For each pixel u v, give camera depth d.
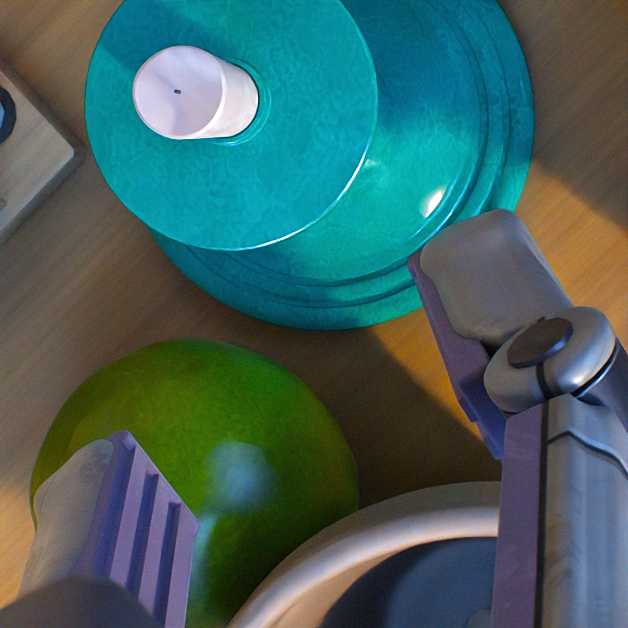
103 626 0.057
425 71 0.335
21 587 0.145
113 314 0.368
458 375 0.128
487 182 0.342
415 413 0.360
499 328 0.129
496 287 0.138
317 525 0.309
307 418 0.315
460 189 0.344
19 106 0.353
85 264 0.368
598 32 0.344
